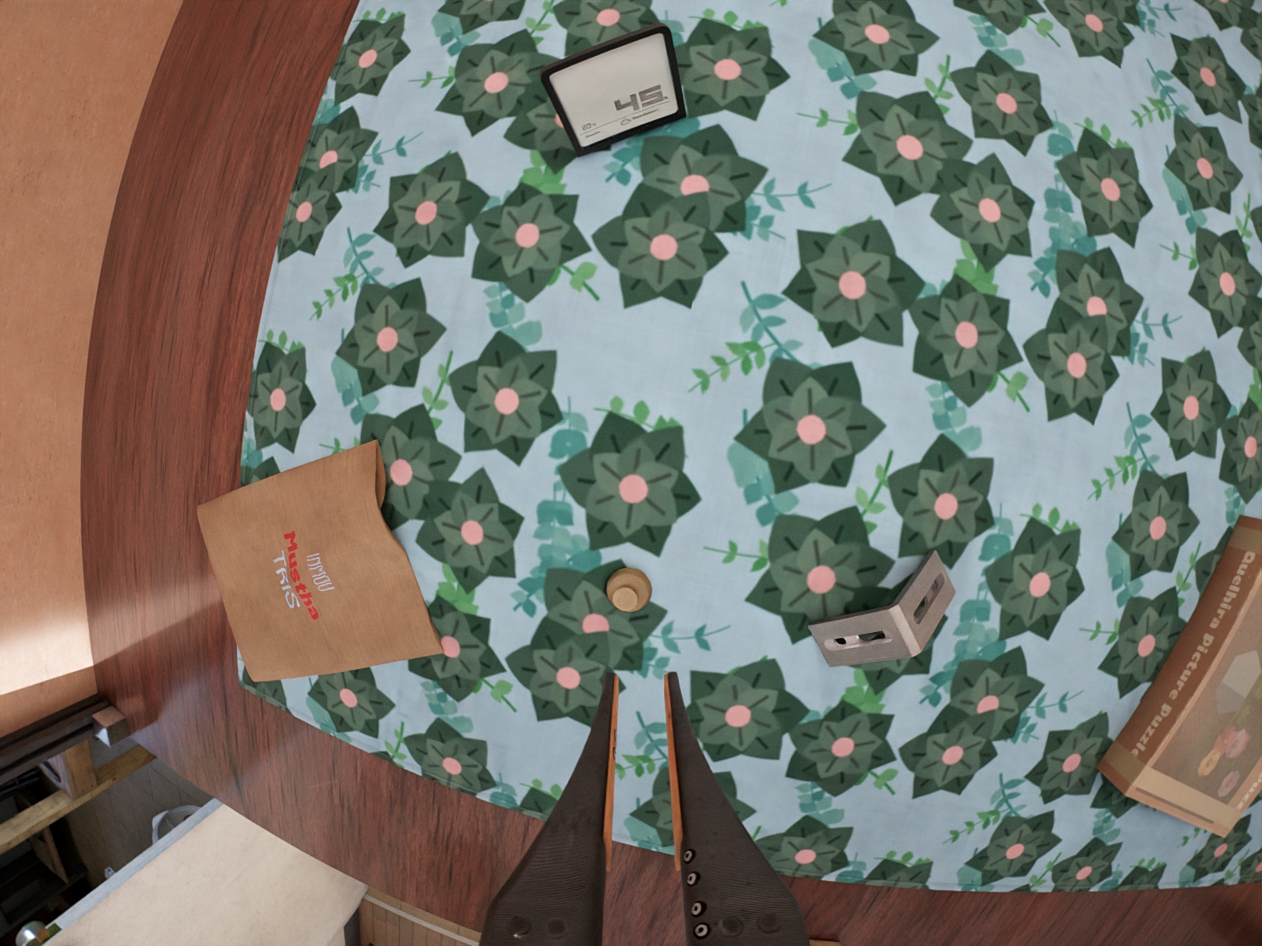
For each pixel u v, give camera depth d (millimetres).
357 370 392
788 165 332
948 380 332
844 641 360
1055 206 304
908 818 365
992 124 304
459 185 366
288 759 453
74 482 463
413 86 363
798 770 374
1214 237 278
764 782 379
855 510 350
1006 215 311
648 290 355
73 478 461
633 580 361
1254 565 266
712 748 382
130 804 1638
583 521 377
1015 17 287
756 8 320
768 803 380
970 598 343
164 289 422
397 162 371
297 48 376
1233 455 294
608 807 111
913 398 337
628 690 386
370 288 384
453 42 355
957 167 313
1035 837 349
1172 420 303
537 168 357
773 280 343
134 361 437
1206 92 261
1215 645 276
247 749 463
